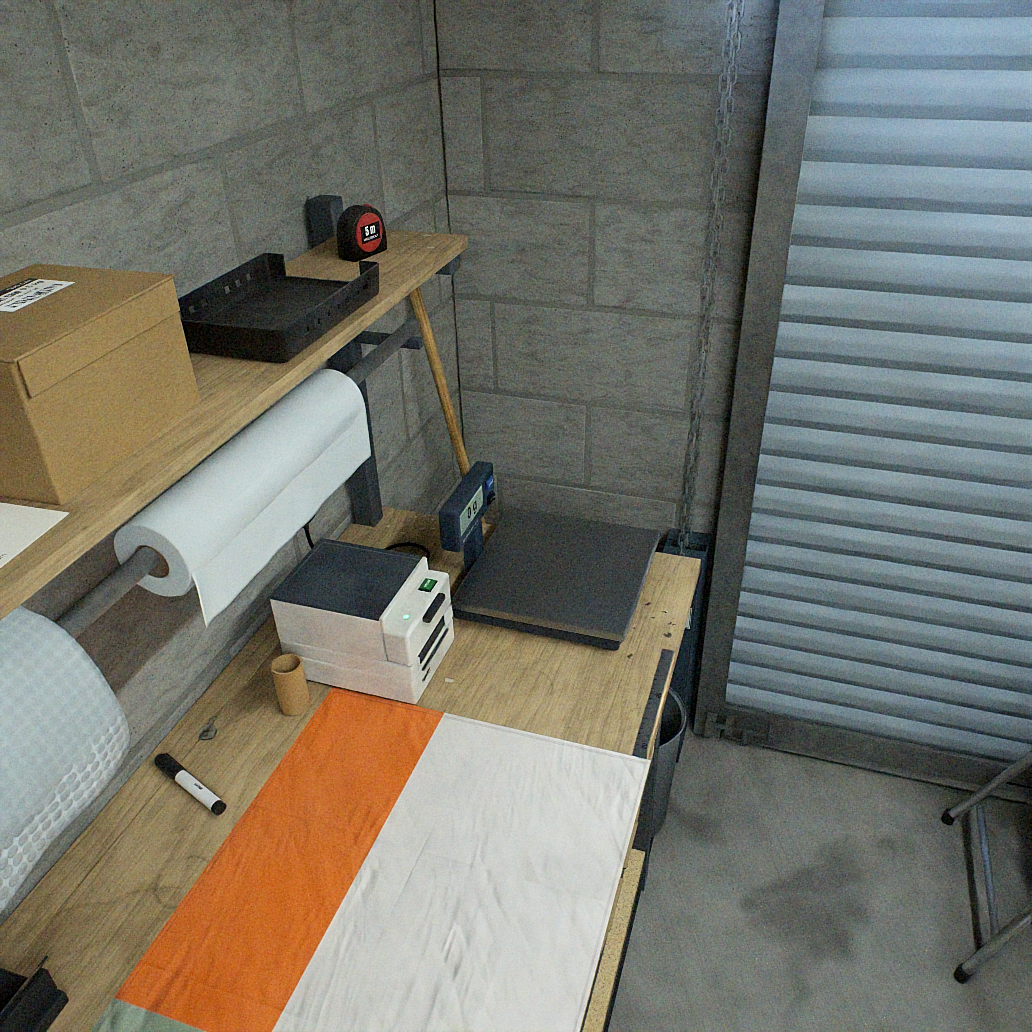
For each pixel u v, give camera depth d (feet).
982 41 4.616
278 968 3.117
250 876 3.425
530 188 5.933
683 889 6.533
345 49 4.626
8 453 2.314
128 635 3.727
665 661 4.382
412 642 3.978
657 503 6.930
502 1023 2.942
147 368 2.616
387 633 3.949
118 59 3.201
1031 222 5.007
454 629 4.622
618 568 4.760
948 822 6.929
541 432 6.921
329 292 3.713
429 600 4.126
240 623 4.518
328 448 3.790
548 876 3.397
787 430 6.123
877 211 5.230
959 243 5.150
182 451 2.608
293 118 4.291
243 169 3.982
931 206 5.112
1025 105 4.704
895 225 5.207
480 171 5.978
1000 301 5.287
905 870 6.625
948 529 6.107
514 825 3.594
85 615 2.727
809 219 5.338
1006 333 5.331
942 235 5.155
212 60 3.676
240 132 3.920
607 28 5.280
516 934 3.203
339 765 3.875
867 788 7.261
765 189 5.267
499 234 6.174
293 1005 3.007
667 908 6.409
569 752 3.908
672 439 6.595
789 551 6.622
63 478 2.356
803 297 5.596
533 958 3.126
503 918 3.256
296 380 3.120
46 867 3.482
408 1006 2.996
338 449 3.875
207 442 2.695
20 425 2.246
